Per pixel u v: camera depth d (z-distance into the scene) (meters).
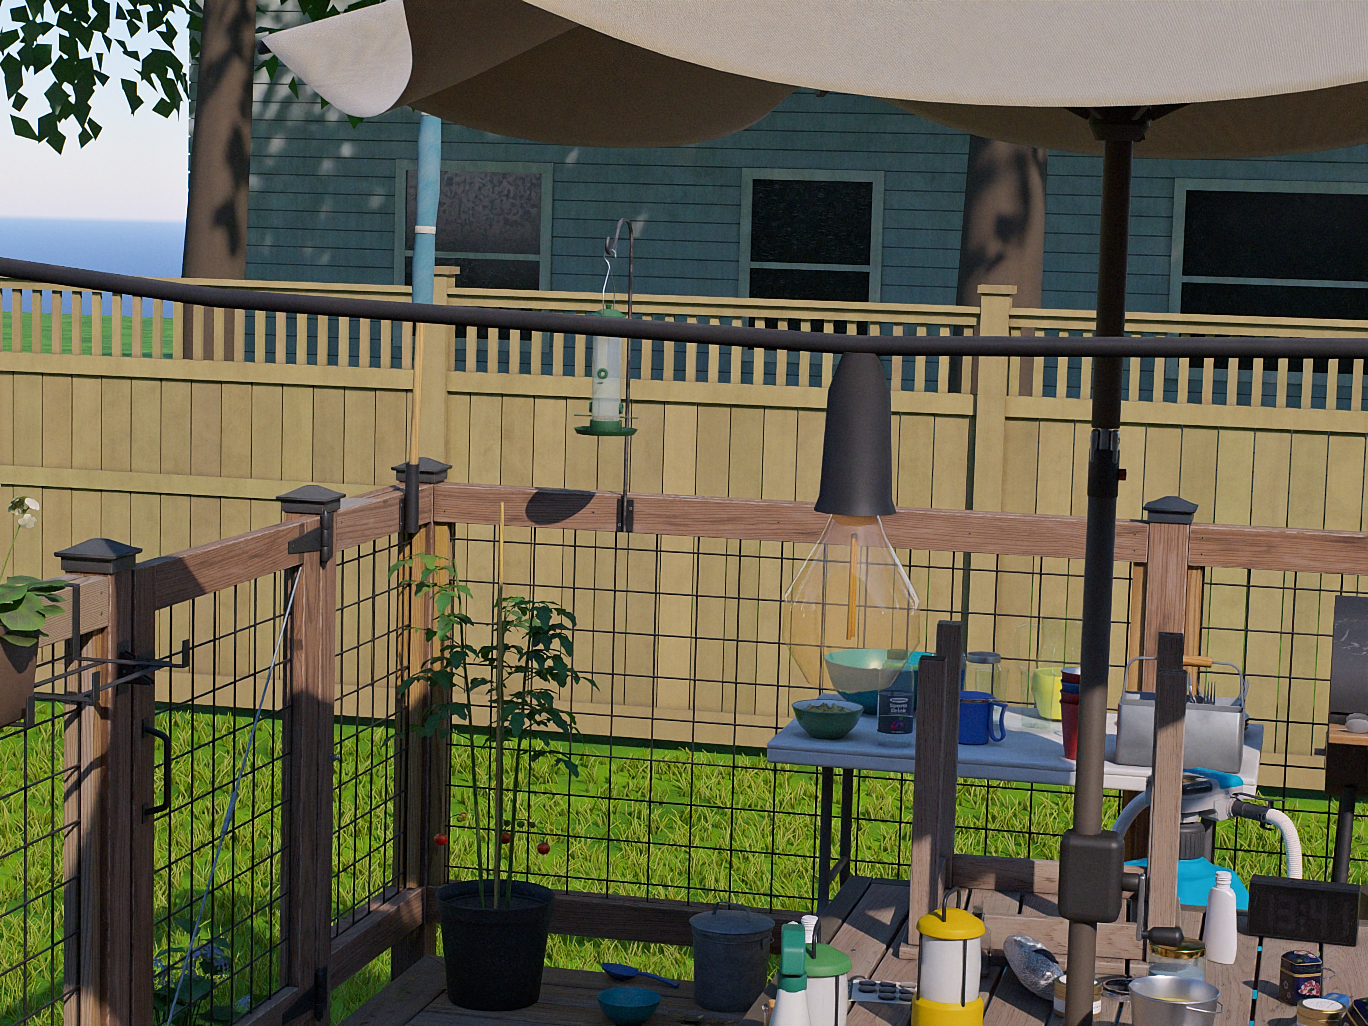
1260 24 2.626
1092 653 3.537
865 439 0.742
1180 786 3.865
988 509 10.663
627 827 9.626
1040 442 10.631
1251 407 10.402
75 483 11.641
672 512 6.271
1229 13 2.669
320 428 11.358
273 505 11.445
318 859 5.795
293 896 5.707
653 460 11.023
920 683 3.913
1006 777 5.420
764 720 11.000
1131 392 10.525
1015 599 10.721
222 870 8.744
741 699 11.035
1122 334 3.497
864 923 4.142
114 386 11.567
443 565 6.436
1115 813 10.087
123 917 4.851
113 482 11.597
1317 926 4.099
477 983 6.071
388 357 11.251
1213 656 10.554
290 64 3.631
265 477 11.441
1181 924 4.189
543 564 11.182
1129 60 2.605
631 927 6.400
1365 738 5.230
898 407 10.735
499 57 3.053
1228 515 10.484
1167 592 6.011
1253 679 10.527
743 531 6.234
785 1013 3.084
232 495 11.470
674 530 6.274
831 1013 3.348
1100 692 3.543
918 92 2.568
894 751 5.474
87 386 11.600
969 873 4.297
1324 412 10.338
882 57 2.641
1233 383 10.427
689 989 6.299
